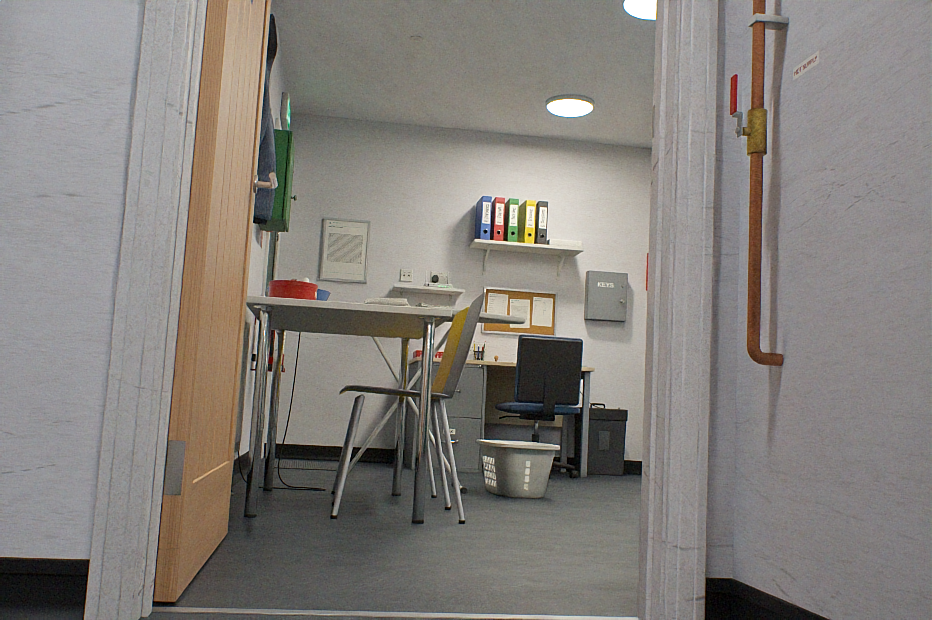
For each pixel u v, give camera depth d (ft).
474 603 6.051
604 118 21.020
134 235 5.210
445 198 22.153
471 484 16.241
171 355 5.364
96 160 5.281
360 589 6.312
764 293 5.439
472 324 10.966
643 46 16.885
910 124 4.152
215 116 5.840
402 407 13.413
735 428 5.692
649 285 5.963
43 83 5.282
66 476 5.074
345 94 20.350
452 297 21.919
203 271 5.726
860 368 4.406
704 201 5.756
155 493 5.266
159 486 5.275
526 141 22.617
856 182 4.553
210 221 5.830
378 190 21.925
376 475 17.178
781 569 5.013
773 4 5.588
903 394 4.064
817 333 4.816
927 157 4.015
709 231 5.736
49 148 5.248
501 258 22.204
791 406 5.031
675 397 5.614
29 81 5.271
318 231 21.602
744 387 5.611
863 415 4.354
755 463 5.400
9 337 5.107
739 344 5.721
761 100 5.307
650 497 5.705
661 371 5.749
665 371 5.682
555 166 22.662
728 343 5.745
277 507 11.011
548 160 22.651
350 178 21.853
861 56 4.588
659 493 5.637
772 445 5.212
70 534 5.046
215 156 5.847
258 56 8.399
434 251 21.972
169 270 5.314
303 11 16.174
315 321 11.767
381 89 19.908
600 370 22.280
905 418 4.038
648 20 15.784
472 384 19.698
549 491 15.627
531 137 22.648
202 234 5.749
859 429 4.378
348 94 20.340
